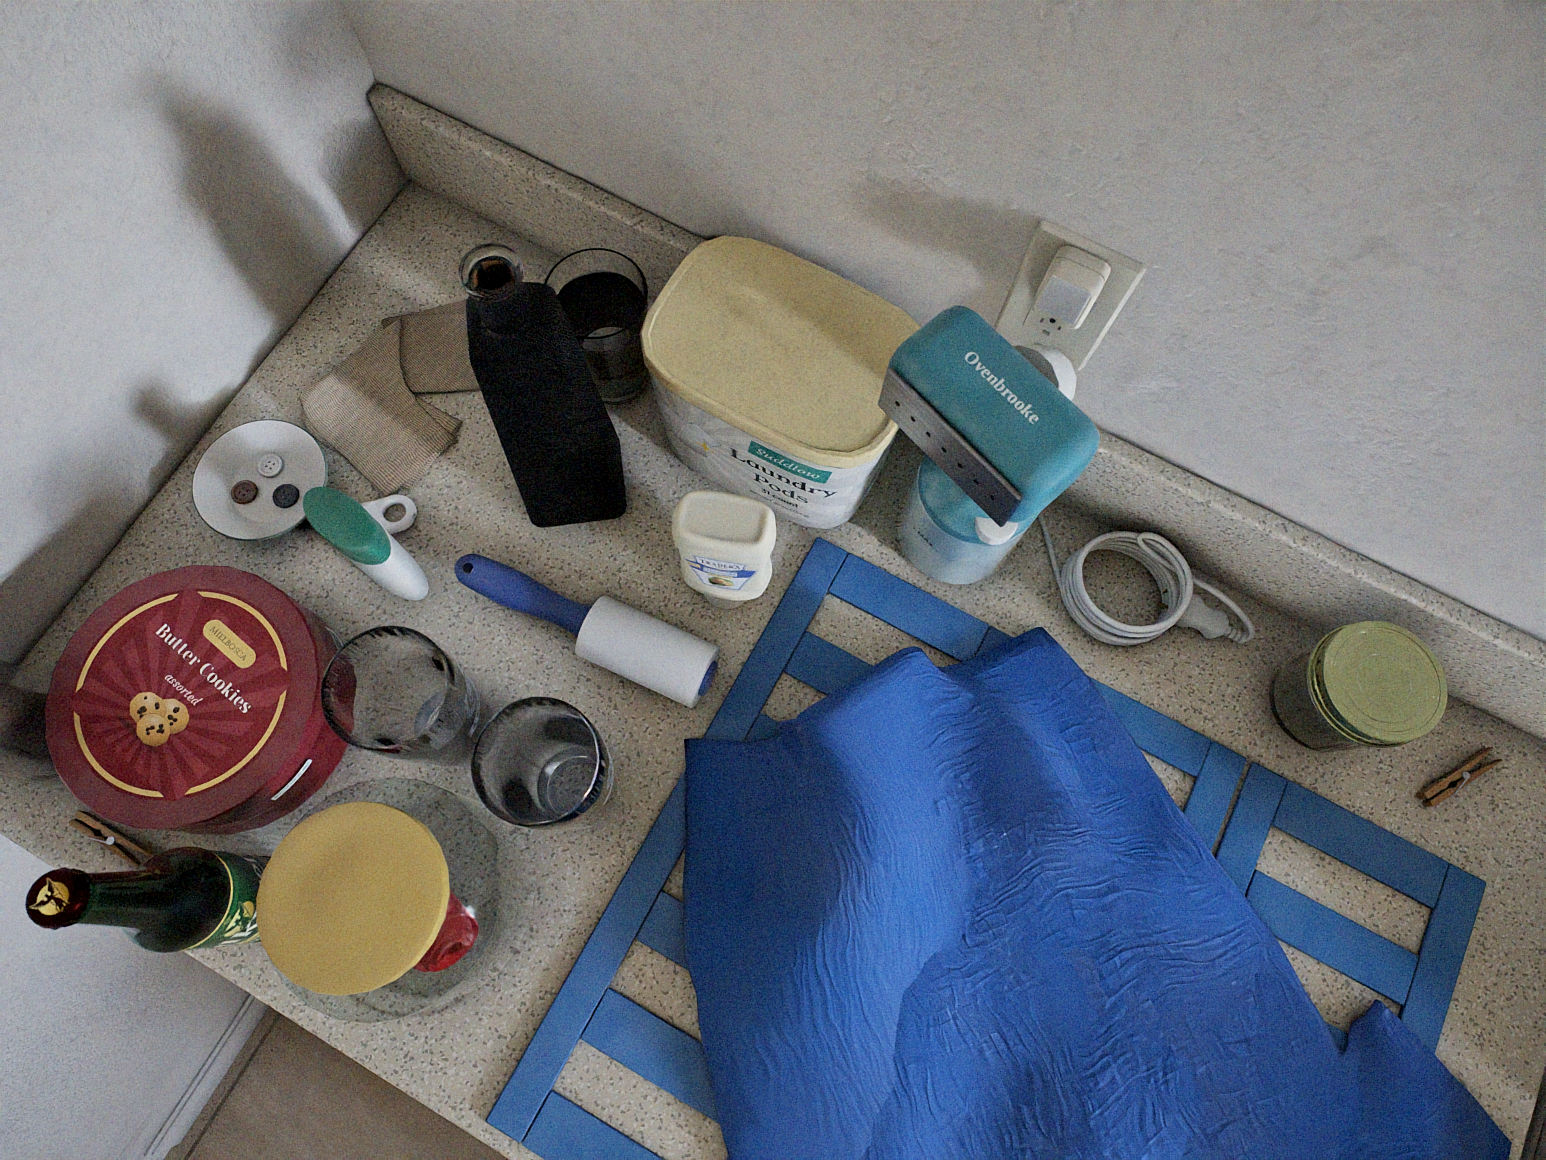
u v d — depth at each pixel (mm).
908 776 702
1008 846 707
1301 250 502
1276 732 753
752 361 671
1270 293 536
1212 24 426
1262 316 553
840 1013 641
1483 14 371
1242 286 542
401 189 897
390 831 563
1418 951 707
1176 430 680
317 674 676
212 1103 1477
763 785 718
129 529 786
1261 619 781
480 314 565
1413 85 406
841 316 683
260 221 765
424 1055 674
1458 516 614
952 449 520
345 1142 1464
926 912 680
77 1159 1217
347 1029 678
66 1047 1074
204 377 790
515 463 690
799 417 659
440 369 826
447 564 781
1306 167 461
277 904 550
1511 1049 689
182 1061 1353
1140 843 698
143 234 676
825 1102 637
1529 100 389
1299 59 420
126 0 589
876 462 702
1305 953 702
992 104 520
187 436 804
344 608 769
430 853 560
